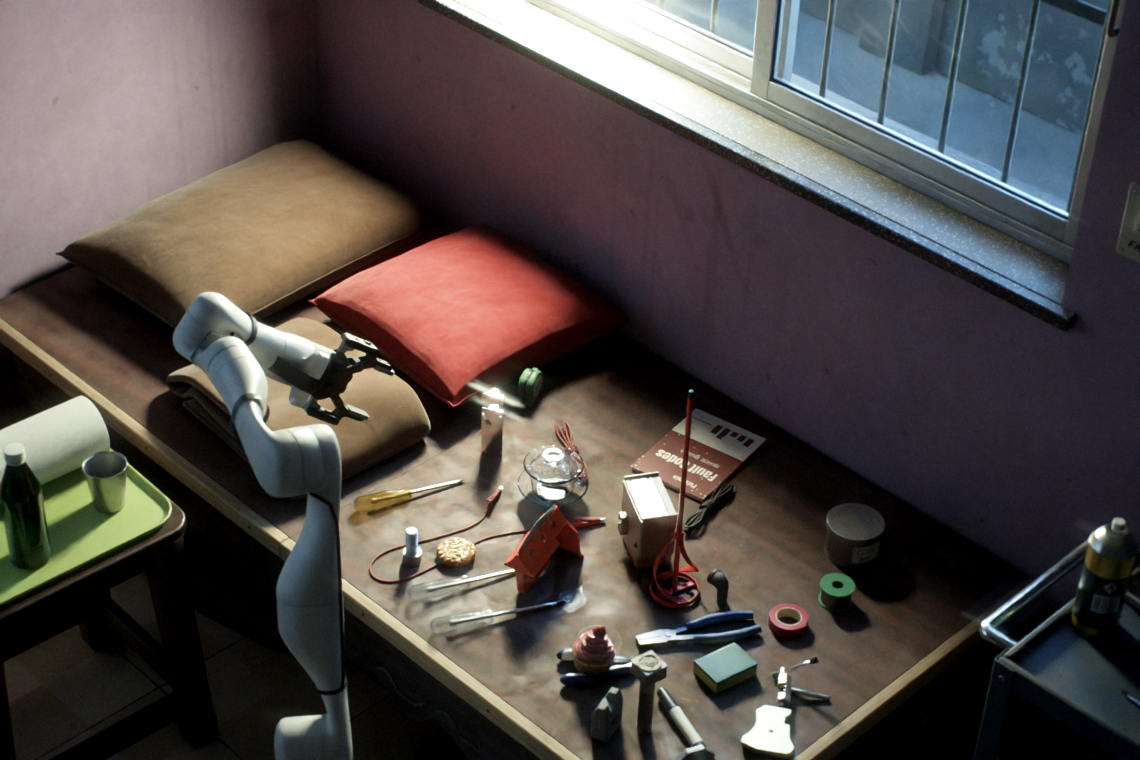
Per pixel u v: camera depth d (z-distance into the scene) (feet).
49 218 13.162
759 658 10.720
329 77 14.181
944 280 10.899
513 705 10.400
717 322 12.332
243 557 11.897
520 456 11.983
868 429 11.776
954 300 10.906
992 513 11.343
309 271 12.933
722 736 10.274
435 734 12.568
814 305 11.679
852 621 10.963
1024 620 11.503
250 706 12.707
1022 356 10.726
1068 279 10.304
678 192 12.111
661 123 11.850
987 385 10.984
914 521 11.628
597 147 12.466
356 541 11.351
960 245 10.813
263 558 11.722
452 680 10.571
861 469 11.954
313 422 11.649
